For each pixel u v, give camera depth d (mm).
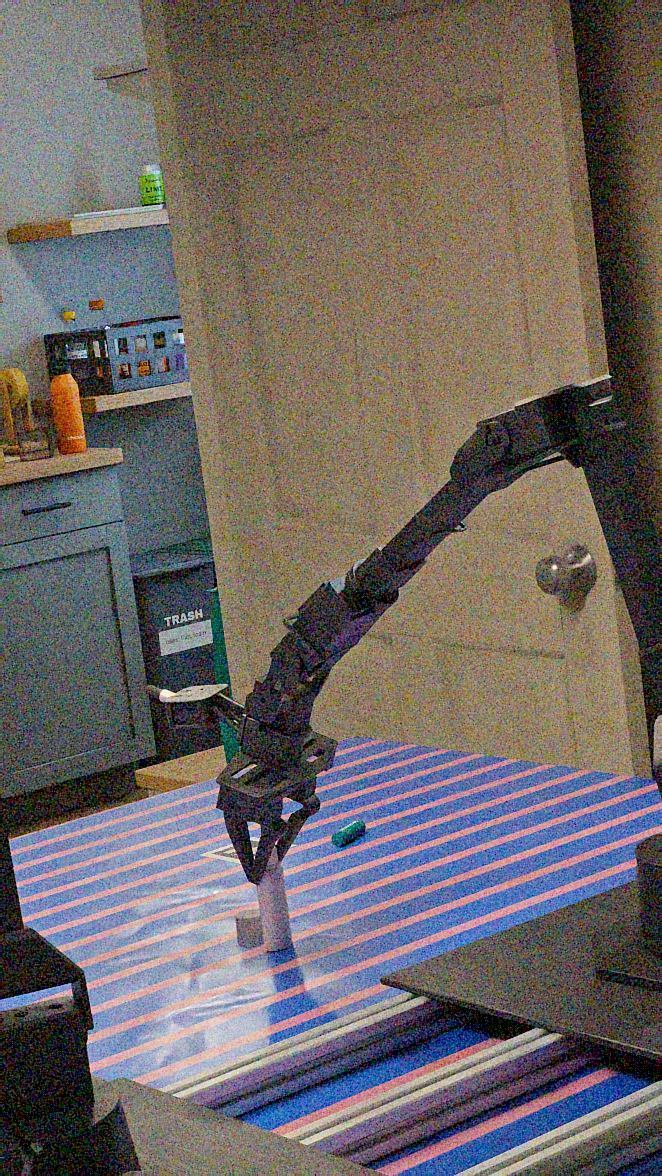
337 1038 1745
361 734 3689
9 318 6380
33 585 5962
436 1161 1570
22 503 5923
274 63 3535
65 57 6455
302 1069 1733
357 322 3494
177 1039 1873
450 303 3318
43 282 6441
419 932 2068
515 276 3207
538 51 3076
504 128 3170
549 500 3226
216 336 3796
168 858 2420
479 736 3452
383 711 3631
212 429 3912
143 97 4024
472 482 1810
